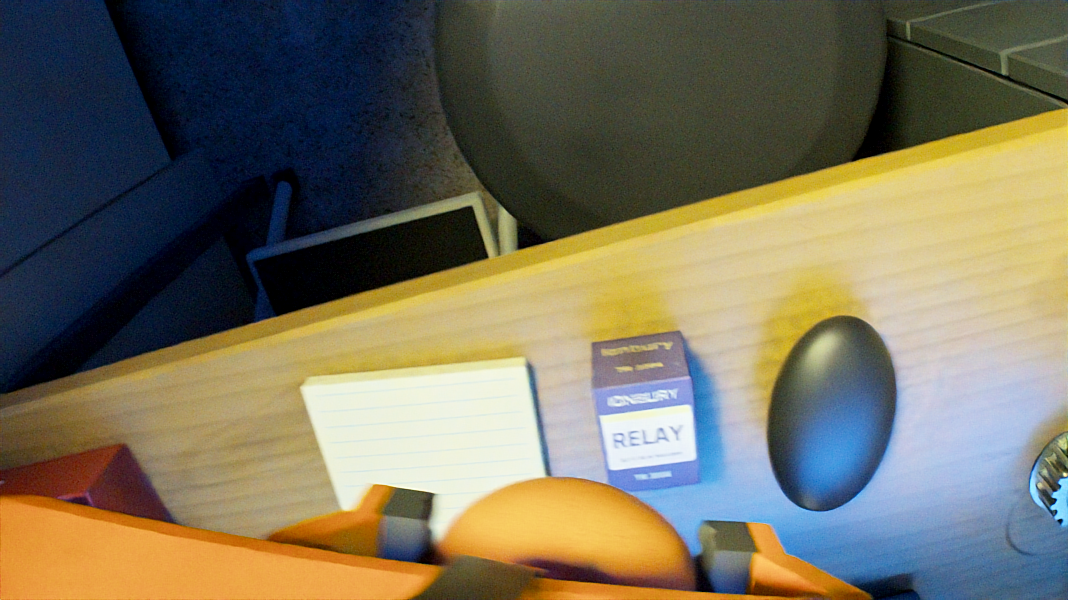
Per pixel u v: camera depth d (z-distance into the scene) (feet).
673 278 1.082
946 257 1.055
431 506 0.515
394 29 3.273
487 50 1.691
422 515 0.486
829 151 1.776
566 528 0.463
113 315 2.324
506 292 1.099
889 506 1.247
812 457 1.070
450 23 1.696
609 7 1.636
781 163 1.773
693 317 1.107
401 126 3.455
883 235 1.044
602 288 1.092
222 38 3.298
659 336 1.104
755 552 0.475
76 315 2.447
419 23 3.260
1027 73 1.440
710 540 0.493
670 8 1.631
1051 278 1.062
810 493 1.109
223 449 1.237
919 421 1.173
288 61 3.339
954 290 1.076
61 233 2.512
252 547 0.360
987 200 1.016
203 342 1.220
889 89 2.335
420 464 1.195
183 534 0.361
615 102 1.724
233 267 3.553
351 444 1.184
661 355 1.055
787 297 1.089
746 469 1.218
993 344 1.112
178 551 0.343
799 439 1.066
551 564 0.448
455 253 2.905
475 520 0.485
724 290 1.087
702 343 1.124
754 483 1.230
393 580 0.348
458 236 2.876
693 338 1.121
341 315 1.139
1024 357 1.120
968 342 1.111
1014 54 1.484
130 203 2.882
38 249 2.362
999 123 1.630
